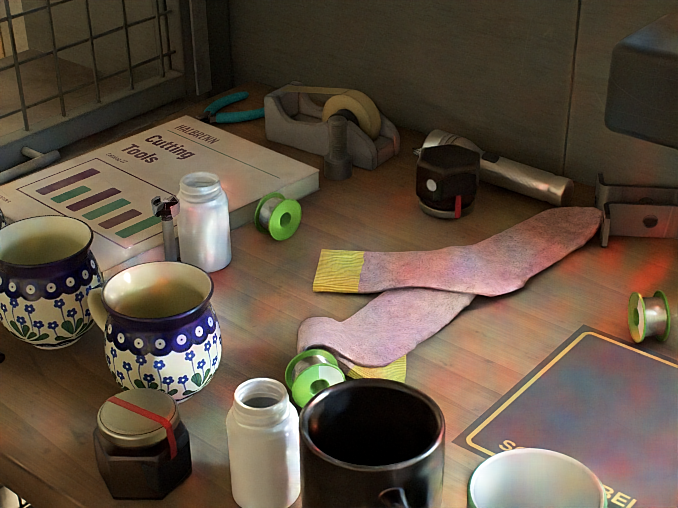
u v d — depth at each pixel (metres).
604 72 1.139
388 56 1.311
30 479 0.819
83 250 0.903
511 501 0.700
